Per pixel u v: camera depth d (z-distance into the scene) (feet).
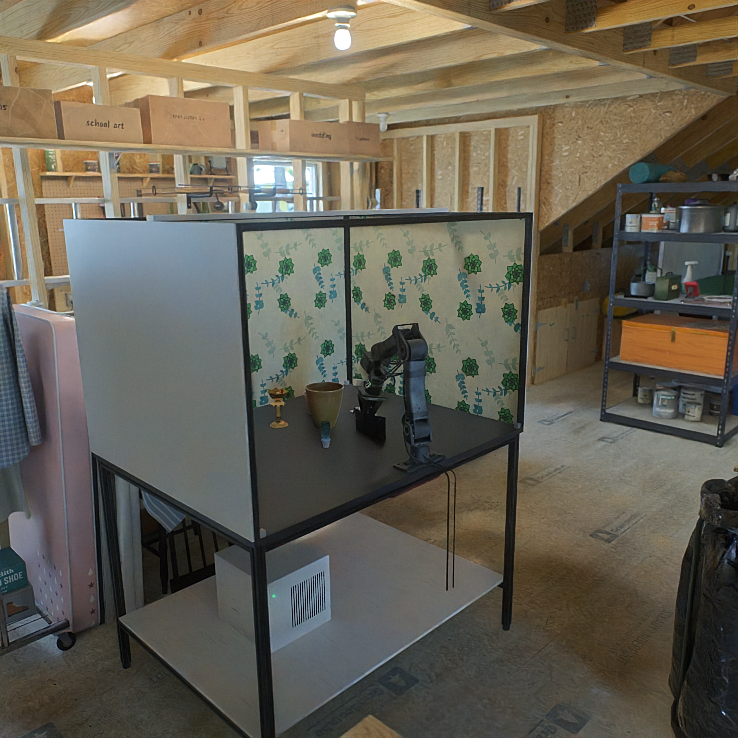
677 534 11.920
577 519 12.521
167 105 10.524
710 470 14.687
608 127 18.354
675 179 16.100
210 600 8.783
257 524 5.799
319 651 7.763
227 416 5.703
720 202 27.794
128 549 9.419
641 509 12.891
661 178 16.432
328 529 10.643
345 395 10.136
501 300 8.543
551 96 17.250
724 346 15.793
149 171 18.011
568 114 19.069
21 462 9.760
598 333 24.283
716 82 15.185
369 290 10.147
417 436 7.382
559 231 22.121
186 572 10.885
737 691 6.556
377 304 10.083
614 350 24.220
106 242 6.690
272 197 13.713
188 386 6.072
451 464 7.729
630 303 16.892
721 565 6.569
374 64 13.348
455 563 9.605
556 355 22.277
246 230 5.236
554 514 12.730
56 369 8.463
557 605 9.884
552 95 17.226
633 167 16.381
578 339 23.176
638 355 17.267
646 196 21.949
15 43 9.727
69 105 9.555
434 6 8.450
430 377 9.611
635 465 15.010
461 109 19.182
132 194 17.928
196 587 9.083
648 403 18.605
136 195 18.010
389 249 9.715
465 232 8.739
